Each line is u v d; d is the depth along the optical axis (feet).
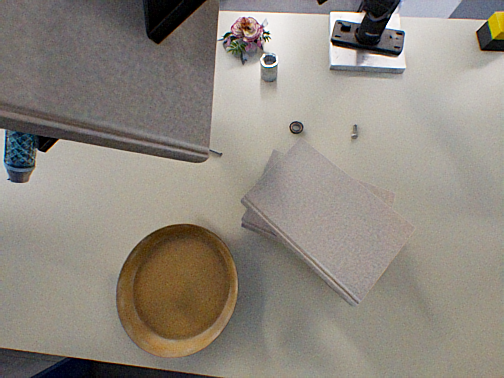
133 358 1.362
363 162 1.672
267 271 1.477
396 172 1.641
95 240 1.576
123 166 1.733
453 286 1.413
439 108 1.780
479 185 1.592
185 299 1.427
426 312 1.377
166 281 1.461
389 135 1.728
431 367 1.296
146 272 1.481
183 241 1.531
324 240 1.141
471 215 1.534
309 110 1.817
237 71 1.956
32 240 1.592
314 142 1.734
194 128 0.645
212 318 1.391
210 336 1.329
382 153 1.688
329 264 1.108
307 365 1.320
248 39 1.896
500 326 1.342
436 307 1.383
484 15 2.972
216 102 1.871
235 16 2.144
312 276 1.459
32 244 1.584
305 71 1.930
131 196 1.660
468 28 2.002
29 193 1.696
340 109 1.810
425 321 1.363
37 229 1.613
